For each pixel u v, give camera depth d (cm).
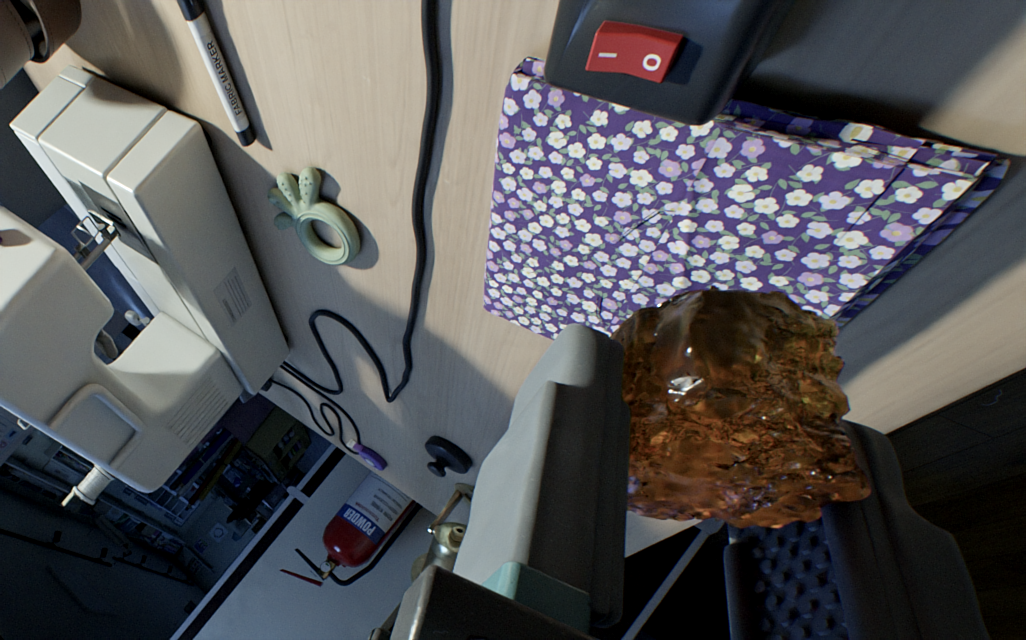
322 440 492.9
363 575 147.7
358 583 157.0
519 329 39.8
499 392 49.1
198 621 206.4
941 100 16.7
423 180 33.6
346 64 30.9
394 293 47.5
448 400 57.7
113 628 516.7
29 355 47.4
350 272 49.8
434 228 37.1
